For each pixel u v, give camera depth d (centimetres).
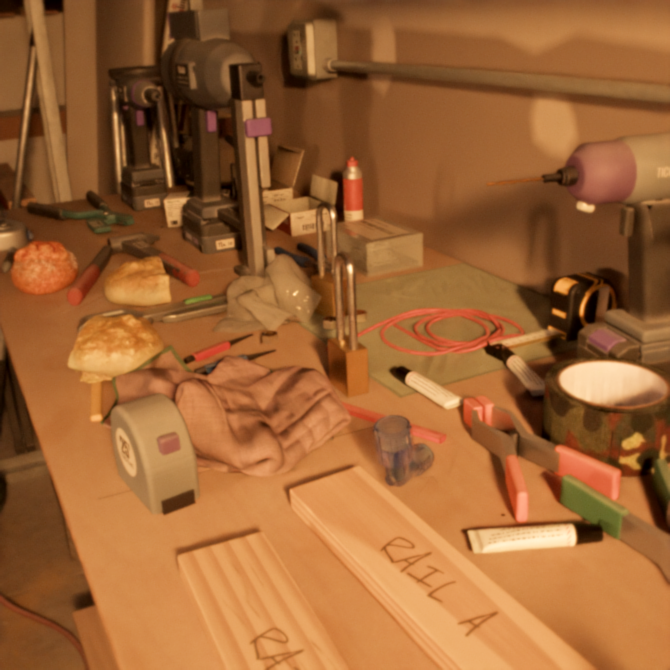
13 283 121.7
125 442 63.8
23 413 230.9
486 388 81.8
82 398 83.5
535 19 97.8
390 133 134.0
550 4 94.9
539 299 105.3
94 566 57.6
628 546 57.1
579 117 94.8
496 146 109.9
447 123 119.0
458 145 117.7
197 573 53.5
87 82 265.4
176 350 94.5
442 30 115.2
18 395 228.6
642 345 73.9
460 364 87.2
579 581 53.9
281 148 159.8
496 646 46.2
